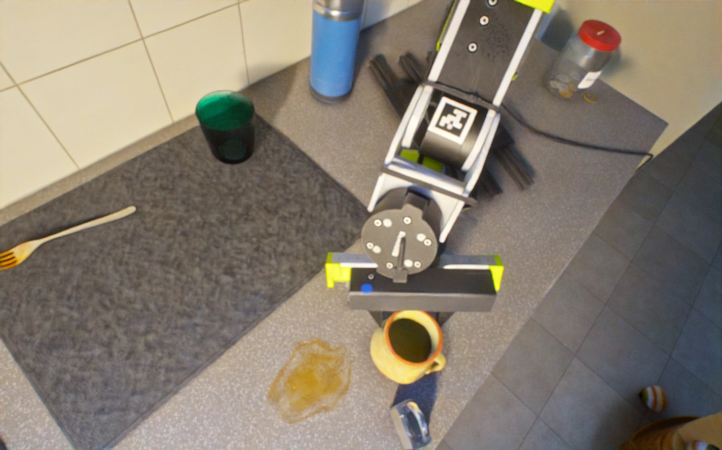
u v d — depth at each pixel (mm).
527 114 802
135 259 519
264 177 617
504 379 1437
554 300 1636
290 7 667
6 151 486
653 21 1492
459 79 314
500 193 657
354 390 484
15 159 501
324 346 505
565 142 771
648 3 1473
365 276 338
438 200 324
